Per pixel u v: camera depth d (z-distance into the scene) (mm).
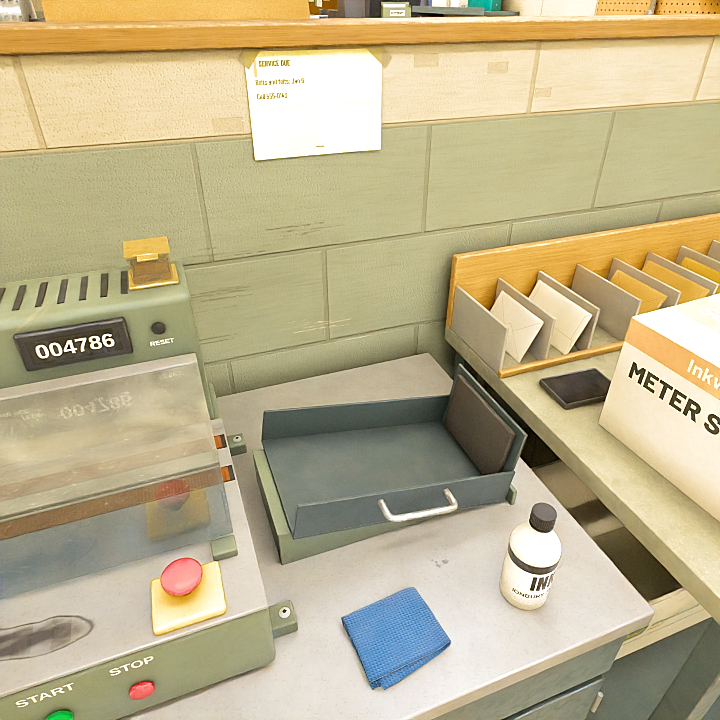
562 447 854
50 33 684
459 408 899
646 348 765
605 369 1016
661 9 2124
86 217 820
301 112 849
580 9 2524
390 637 640
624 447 840
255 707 587
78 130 758
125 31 710
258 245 940
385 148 930
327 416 867
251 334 1027
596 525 1376
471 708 657
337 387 1069
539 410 915
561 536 774
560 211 1135
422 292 1118
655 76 1046
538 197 1097
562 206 1130
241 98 810
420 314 1146
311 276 1008
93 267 861
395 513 741
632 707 1063
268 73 804
